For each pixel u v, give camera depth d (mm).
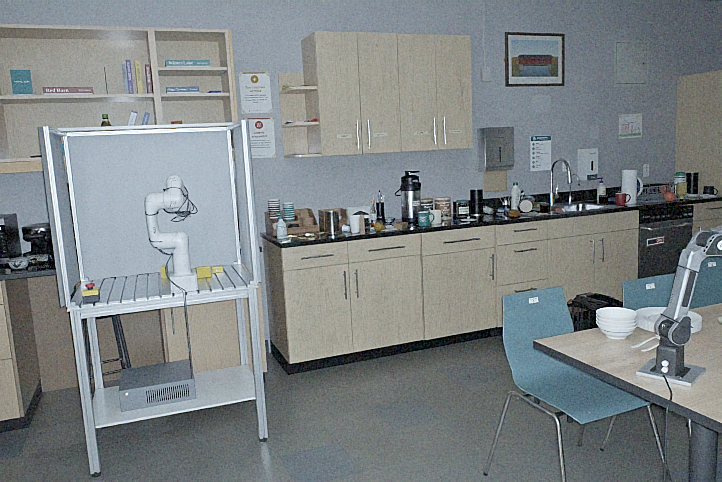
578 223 4496
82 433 3195
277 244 3726
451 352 4160
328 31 4224
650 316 2216
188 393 2989
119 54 3738
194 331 3483
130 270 3244
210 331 3518
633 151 5403
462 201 4428
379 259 3944
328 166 4348
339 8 4233
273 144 4177
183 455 2902
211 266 3474
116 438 3117
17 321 3287
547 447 2799
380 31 4368
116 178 3163
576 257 4529
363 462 2751
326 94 3932
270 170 4193
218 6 3930
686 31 5463
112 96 3487
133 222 3224
